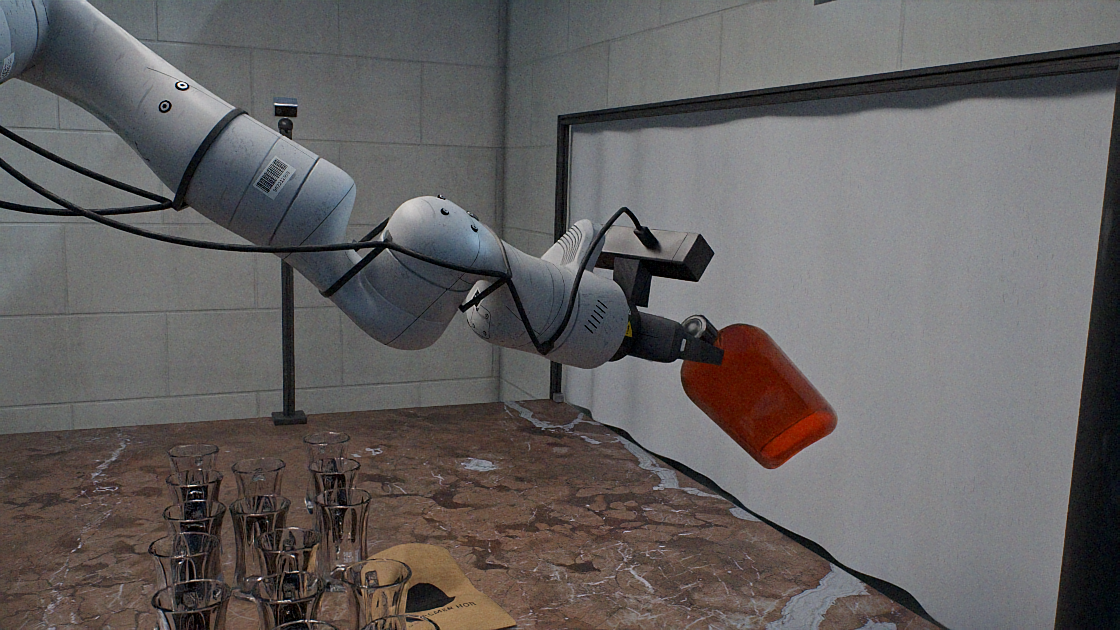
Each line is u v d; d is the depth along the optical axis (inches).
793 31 53.41
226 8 84.26
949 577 40.42
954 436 39.87
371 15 89.39
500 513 52.79
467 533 49.70
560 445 66.52
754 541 49.78
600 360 28.51
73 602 40.58
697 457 61.33
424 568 42.18
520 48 91.52
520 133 92.24
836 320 47.78
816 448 49.59
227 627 38.78
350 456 62.50
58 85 23.46
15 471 57.47
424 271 23.42
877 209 44.30
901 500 44.24
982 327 38.50
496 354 99.65
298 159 23.04
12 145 79.23
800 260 50.09
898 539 44.54
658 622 40.35
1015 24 39.92
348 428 69.28
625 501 55.36
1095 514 10.28
